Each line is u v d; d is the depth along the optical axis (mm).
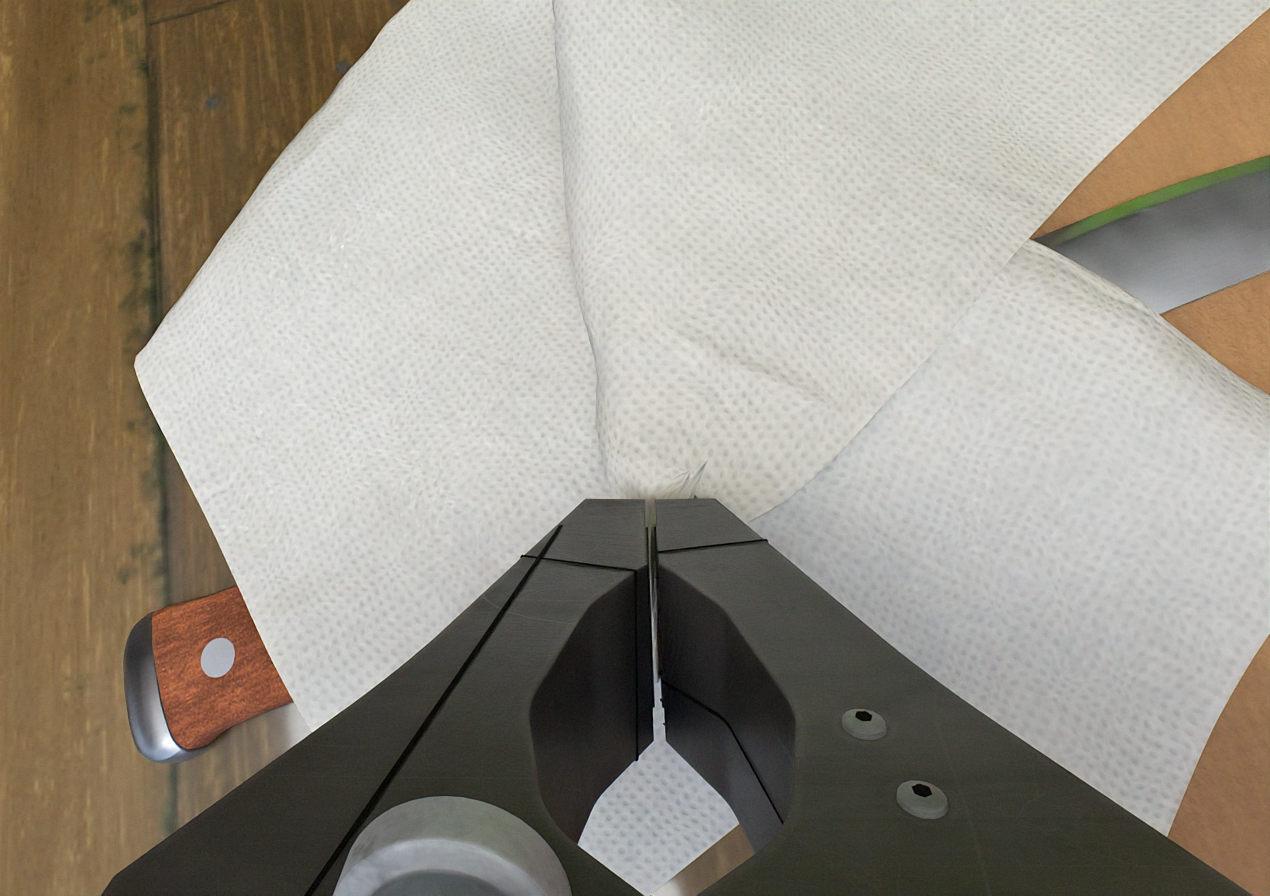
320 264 209
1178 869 70
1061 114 188
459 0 229
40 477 215
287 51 242
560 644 104
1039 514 159
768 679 98
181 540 203
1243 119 184
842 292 165
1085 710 155
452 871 61
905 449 163
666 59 183
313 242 211
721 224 170
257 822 80
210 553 201
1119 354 157
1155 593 154
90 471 213
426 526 182
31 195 243
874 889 70
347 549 184
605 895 71
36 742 194
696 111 179
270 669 179
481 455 185
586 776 111
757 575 117
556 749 102
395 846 62
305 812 81
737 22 190
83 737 193
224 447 200
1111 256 175
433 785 83
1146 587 155
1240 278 168
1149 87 188
